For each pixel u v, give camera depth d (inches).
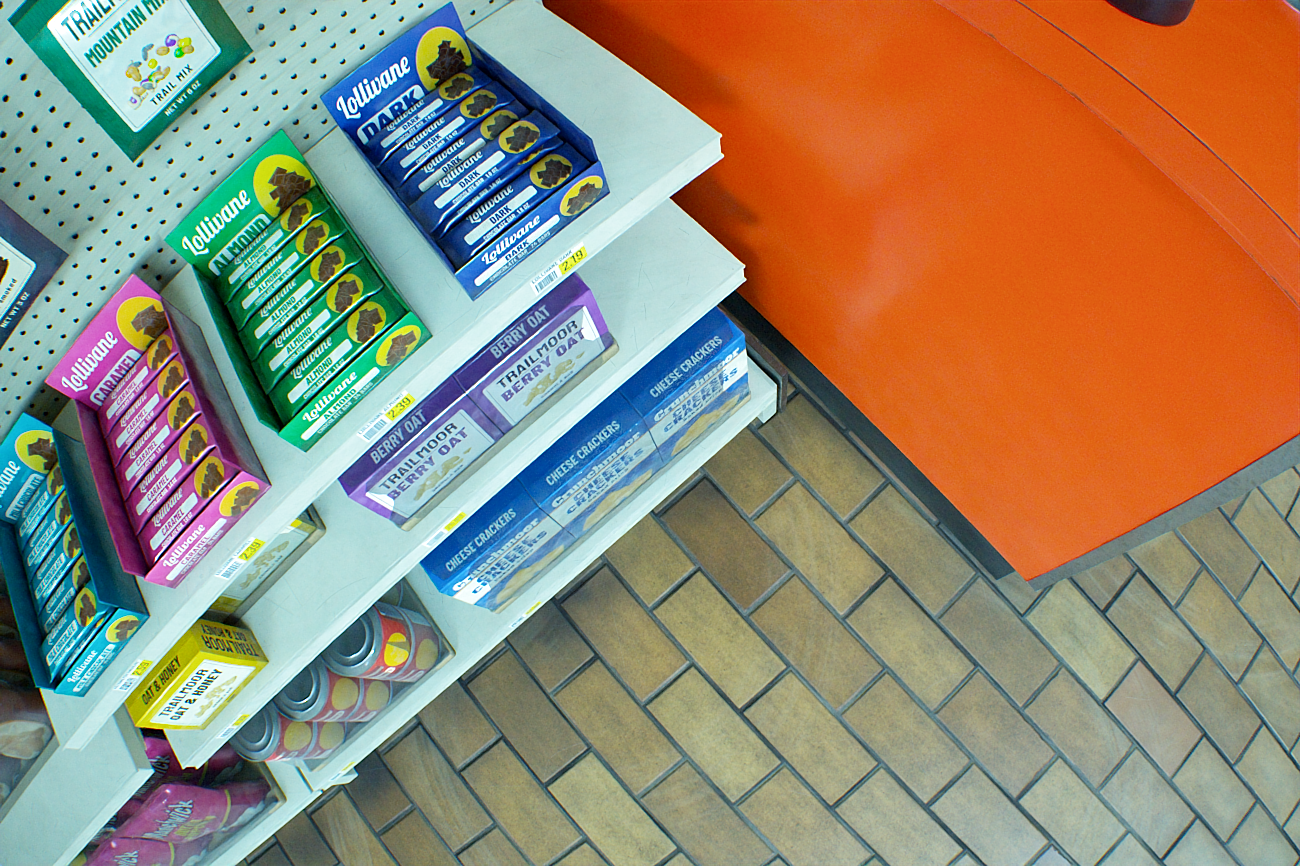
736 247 40.82
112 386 22.31
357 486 24.69
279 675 27.51
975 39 16.60
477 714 42.19
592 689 42.30
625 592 44.16
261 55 22.52
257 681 27.42
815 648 42.07
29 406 22.97
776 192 32.31
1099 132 15.37
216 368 23.62
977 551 41.81
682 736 40.94
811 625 42.55
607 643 43.19
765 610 43.10
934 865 36.73
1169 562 41.26
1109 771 37.27
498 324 24.20
